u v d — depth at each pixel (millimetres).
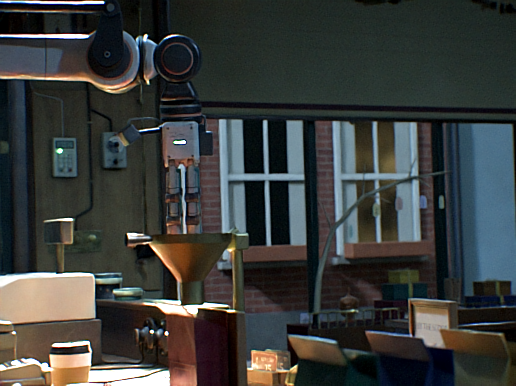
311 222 5851
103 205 5164
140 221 5235
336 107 5900
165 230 5283
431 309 1726
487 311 3547
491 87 6327
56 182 5077
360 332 5225
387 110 6032
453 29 6245
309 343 1021
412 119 6087
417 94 6118
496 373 1048
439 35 6204
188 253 1488
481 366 1069
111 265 5167
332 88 5896
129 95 5242
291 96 5792
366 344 5235
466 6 6297
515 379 1052
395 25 6087
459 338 1098
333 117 5881
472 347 1085
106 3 1754
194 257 1493
